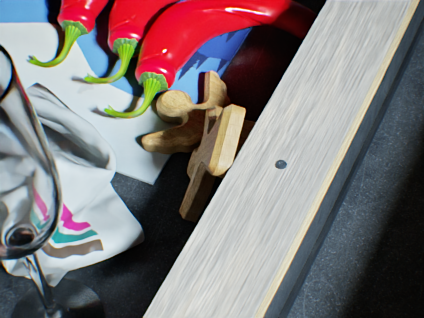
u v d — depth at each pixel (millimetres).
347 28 605
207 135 586
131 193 625
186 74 682
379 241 590
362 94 570
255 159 546
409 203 605
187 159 638
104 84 681
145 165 635
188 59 673
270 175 539
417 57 680
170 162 638
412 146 632
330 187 578
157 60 656
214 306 491
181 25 664
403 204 605
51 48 707
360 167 625
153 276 586
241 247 512
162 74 653
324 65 587
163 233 604
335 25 607
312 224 564
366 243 590
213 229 520
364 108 582
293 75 583
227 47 695
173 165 636
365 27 604
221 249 512
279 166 542
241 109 556
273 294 513
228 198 531
